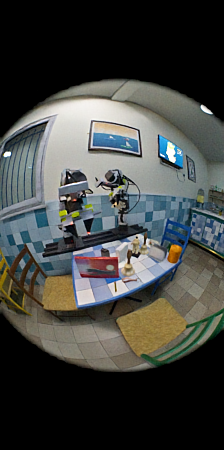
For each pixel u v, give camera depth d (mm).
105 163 845
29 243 720
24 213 620
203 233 1578
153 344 161
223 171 1384
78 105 310
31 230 707
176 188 1412
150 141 930
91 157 763
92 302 308
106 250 602
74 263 555
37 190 636
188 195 1666
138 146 891
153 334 246
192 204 1862
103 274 447
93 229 1027
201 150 1482
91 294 351
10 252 570
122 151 840
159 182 1209
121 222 966
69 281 688
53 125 377
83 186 238
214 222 1272
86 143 676
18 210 582
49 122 315
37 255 798
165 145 946
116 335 438
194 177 1624
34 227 719
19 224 609
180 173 1363
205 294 627
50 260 894
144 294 955
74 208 323
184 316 486
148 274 470
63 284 642
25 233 672
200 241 1671
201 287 776
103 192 946
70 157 674
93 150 736
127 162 933
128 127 732
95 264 422
